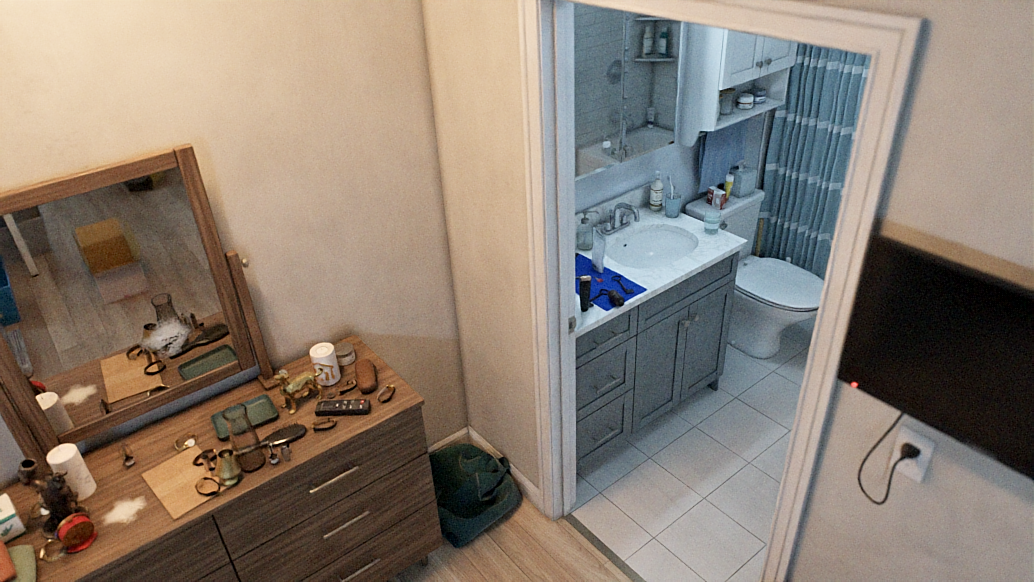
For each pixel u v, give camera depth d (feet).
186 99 6.455
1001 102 3.594
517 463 9.854
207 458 6.710
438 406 10.155
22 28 5.498
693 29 10.203
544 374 8.295
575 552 9.148
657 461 10.407
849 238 4.524
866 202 4.326
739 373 11.997
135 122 6.266
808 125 11.999
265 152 7.113
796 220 12.858
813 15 4.158
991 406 3.860
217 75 6.539
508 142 7.196
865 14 3.915
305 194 7.567
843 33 4.077
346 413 7.367
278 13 6.658
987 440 3.949
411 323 9.217
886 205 4.283
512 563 9.055
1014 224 3.754
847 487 5.328
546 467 9.127
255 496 6.698
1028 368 3.631
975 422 3.967
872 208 4.303
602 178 10.404
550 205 7.124
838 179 11.924
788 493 5.810
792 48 10.900
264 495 6.760
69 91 5.861
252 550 6.942
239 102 6.760
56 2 5.567
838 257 4.650
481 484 9.739
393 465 7.702
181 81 6.368
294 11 6.742
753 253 13.761
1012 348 3.659
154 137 6.413
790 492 5.783
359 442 7.255
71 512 6.267
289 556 7.277
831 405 5.168
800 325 13.062
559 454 9.010
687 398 11.532
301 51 6.935
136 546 6.087
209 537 6.552
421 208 8.589
